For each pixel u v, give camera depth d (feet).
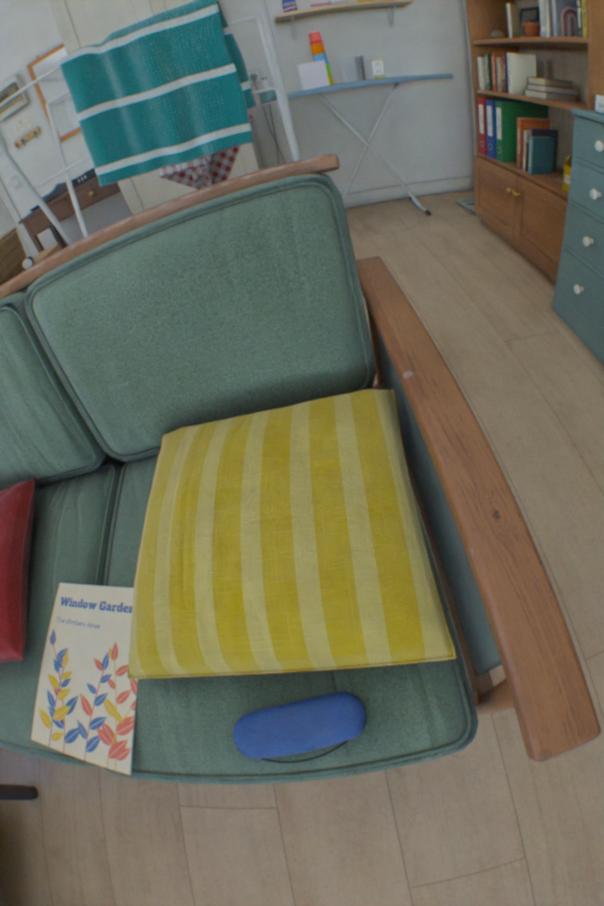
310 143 6.888
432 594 1.292
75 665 1.492
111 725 1.294
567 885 1.153
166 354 1.858
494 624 0.969
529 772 1.815
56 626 1.638
